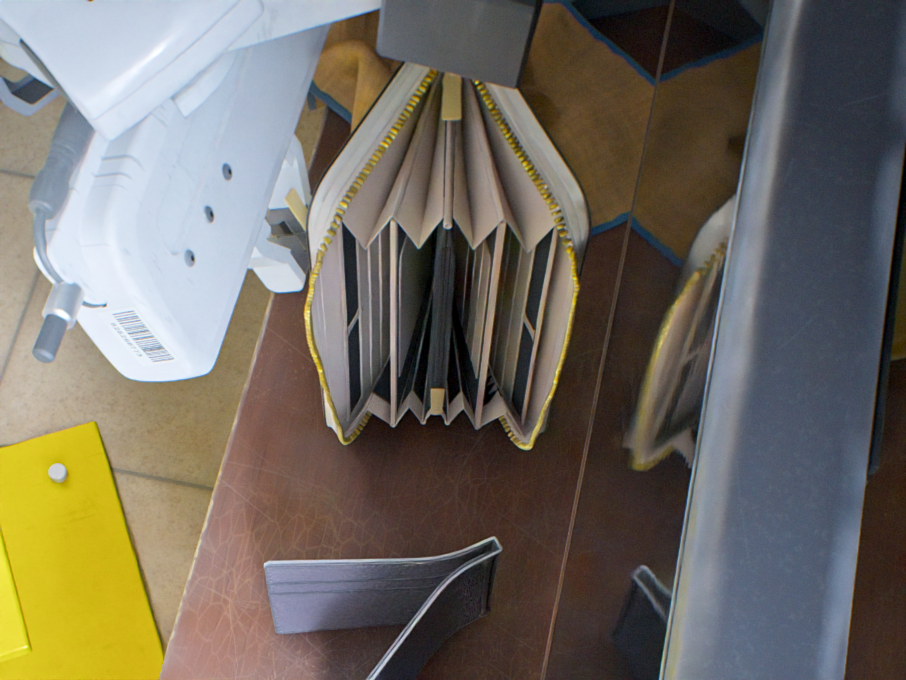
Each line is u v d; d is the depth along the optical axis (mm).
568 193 536
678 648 179
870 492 705
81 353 1423
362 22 812
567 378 734
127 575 1317
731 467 184
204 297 493
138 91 404
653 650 199
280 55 529
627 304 527
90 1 407
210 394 1402
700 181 292
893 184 201
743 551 179
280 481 715
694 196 300
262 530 705
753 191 203
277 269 562
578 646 388
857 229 197
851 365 189
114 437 1386
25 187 1501
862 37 209
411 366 716
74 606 1306
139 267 460
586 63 807
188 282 484
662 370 288
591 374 734
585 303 751
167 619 1313
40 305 1446
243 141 510
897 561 691
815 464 183
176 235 481
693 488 195
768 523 180
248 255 517
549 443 720
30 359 1422
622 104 790
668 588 196
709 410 196
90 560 1324
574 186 536
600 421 554
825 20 211
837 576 178
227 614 689
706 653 175
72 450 1368
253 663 679
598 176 776
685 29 521
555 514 705
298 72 540
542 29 802
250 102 513
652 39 815
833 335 191
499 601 688
